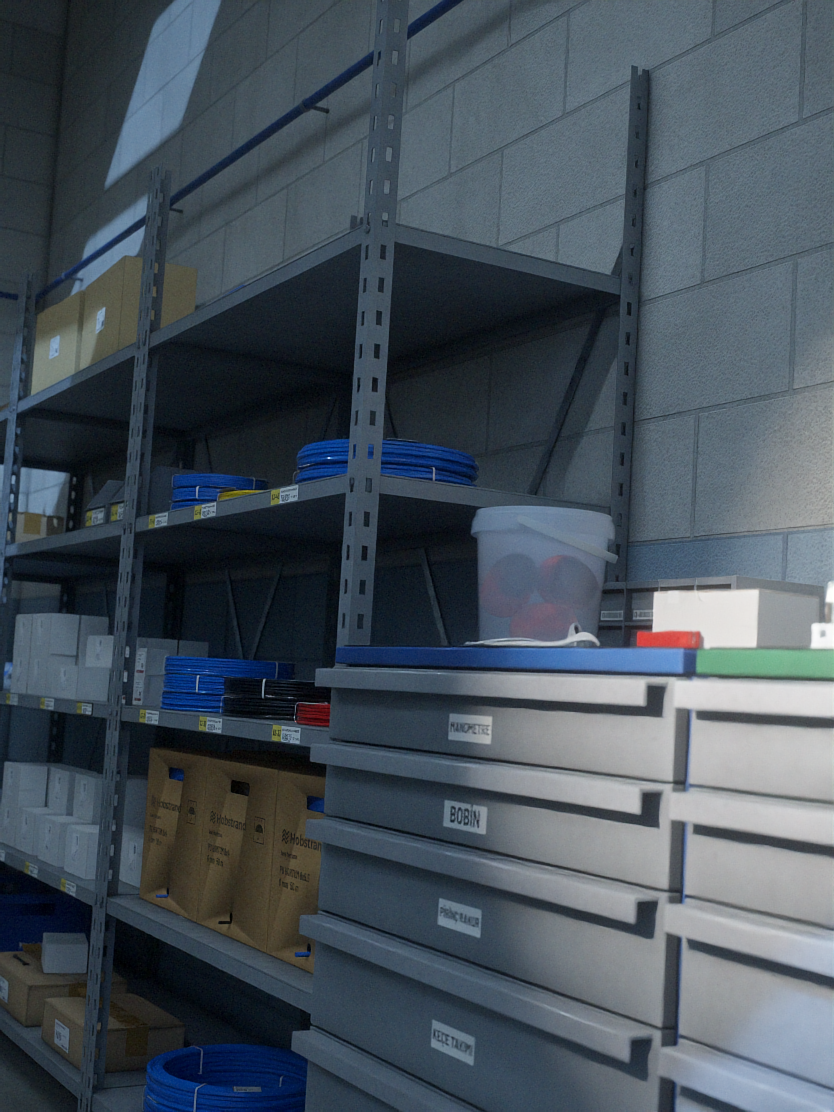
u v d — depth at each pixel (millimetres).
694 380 2286
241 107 4047
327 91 3408
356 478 2141
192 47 4441
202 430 4012
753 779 1272
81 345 3570
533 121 2757
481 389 2826
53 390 3578
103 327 3360
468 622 2787
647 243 2422
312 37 3676
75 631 3566
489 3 2938
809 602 1578
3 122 5575
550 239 2670
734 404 2202
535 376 2670
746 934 1220
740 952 1266
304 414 3507
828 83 2095
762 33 2226
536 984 1533
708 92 2323
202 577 3968
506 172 2822
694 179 2333
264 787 2466
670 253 2367
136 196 4772
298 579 3449
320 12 3648
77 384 3422
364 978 1825
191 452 4105
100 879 2937
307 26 3709
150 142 4701
